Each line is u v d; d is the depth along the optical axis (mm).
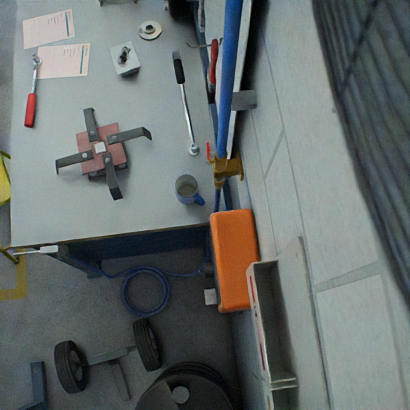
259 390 1212
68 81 1576
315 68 383
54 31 1639
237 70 716
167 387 1604
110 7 1668
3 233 2338
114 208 1445
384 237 169
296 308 569
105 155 1412
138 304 2239
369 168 187
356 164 188
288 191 563
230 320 2218
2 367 2144
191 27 1638
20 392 2111
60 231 1424
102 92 1562
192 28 1637
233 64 584
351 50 206
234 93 702
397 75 127
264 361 647
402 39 119
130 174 1477
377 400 323
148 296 2251
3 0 2777
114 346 2181
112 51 1556
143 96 1557
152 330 2148
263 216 789
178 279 2275
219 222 889
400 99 200
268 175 688
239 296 850
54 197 1456
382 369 309
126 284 2243
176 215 1439
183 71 1562
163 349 2178
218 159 921
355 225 339
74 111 1542
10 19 2730
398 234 169
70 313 2224
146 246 1987
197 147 1461
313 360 502
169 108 1543
